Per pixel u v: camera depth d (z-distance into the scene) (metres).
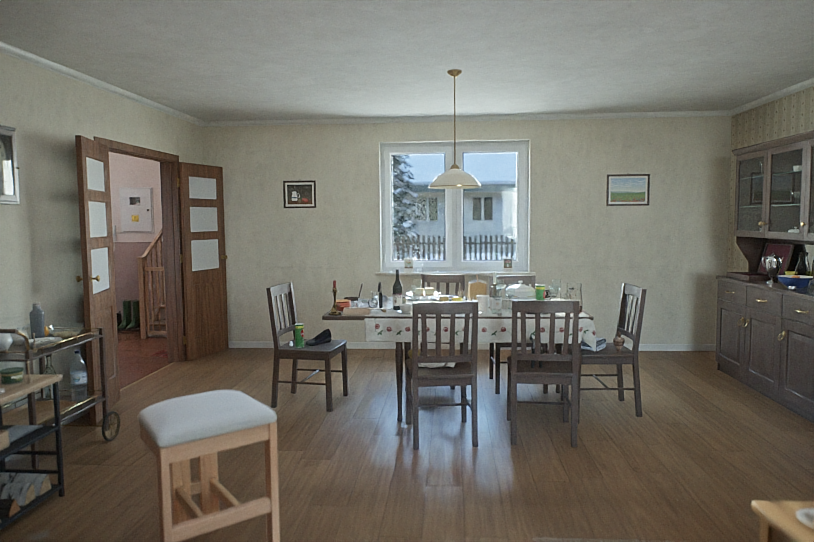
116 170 7.879
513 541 2.592
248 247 6.505
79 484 3.193
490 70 4.293
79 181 3.963
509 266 6.248
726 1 2.958
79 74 4.245
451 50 3.775
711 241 6.152
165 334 7.129
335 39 3.523
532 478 3.218
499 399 4.628
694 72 4.407
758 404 4.448
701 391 4.792
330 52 3.796
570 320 3.929
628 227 6.200
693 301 6.213
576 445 3.648
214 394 2.592
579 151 6.174
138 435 3.917
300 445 3.718
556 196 6.227
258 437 2.464
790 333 4.251
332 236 6.429
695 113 6.022
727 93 5.169
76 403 3.677
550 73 4.398
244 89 4.843
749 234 5.072
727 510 2.848
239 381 5.214
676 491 3.050
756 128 5.551
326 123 6.325
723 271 6.167
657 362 5.762
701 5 3.011
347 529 2.704
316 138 6.357
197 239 6.029
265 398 4.707
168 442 2.216
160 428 2.267
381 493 3.057
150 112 5.333
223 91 4.911
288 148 6.387
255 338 6.581
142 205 7.873
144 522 2.784
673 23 3.287
